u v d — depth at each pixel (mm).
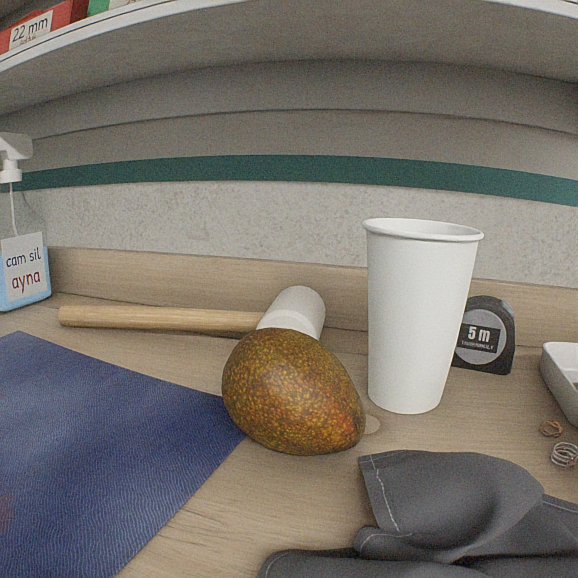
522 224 400
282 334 248
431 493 177
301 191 462
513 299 406
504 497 154
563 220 384
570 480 201
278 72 420
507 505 151
